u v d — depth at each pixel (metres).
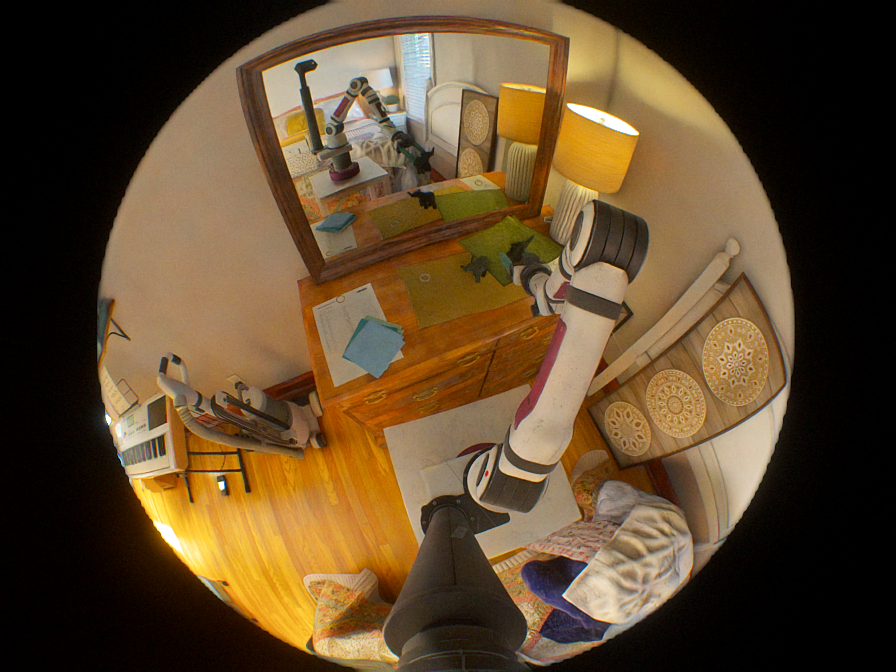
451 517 0.265
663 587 0.347
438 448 0.624
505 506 0.305
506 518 0.384
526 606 0.533
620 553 0.506
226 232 0.665
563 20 0.387
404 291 0.895
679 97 0.421
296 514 1.213
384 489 1.325
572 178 0.727
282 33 0.245
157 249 0.525
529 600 0.562
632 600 0.350
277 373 1.381
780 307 0.372
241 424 0.837
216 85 0.271
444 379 0.932
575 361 0.239
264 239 0.767
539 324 0.903
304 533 1.159
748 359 0.532
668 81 0.402
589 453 1.392
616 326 1.305
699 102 0.328
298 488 1.294
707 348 0.718
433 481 0.425
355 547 1.147
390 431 0.643
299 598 0.914
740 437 0.582
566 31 0.442
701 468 0.787
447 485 0.421
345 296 0.888
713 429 0.712
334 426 1.491
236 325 0.979
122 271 0.437
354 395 0.732
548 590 0.515
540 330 0.987
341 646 0.398
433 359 0.781
